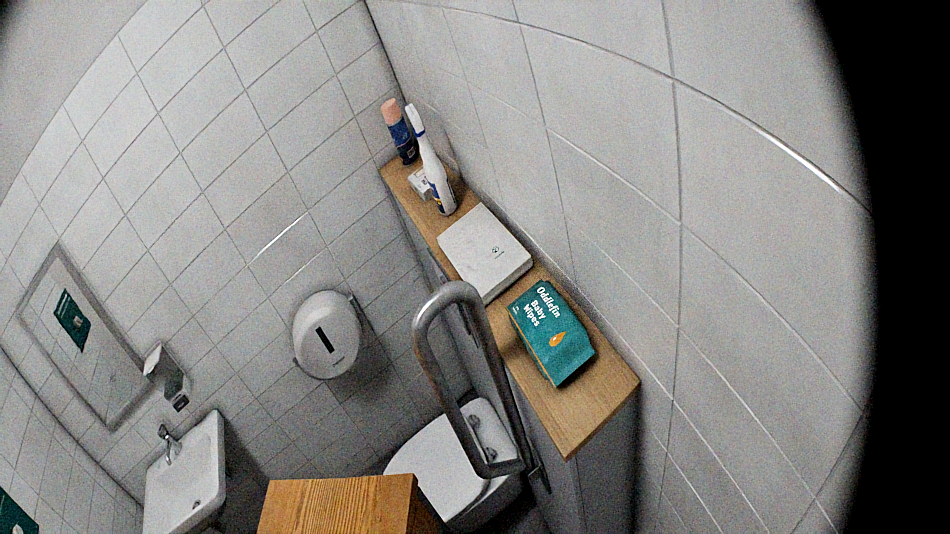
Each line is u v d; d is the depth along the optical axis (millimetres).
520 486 1698
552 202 792
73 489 1458
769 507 406
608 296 730
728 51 256
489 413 1743
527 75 643
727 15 237
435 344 2147
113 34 1072
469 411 1793
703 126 332
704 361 491
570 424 753
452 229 1191
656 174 447
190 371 1723
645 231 525
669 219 458
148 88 1207
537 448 1079
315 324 1709
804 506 322
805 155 214
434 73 1091
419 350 802
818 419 277
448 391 879
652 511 914
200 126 1344
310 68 1408
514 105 746
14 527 982
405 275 1918
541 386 829
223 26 1229
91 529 1465
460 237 1156
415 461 1710
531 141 754
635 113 434
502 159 941
